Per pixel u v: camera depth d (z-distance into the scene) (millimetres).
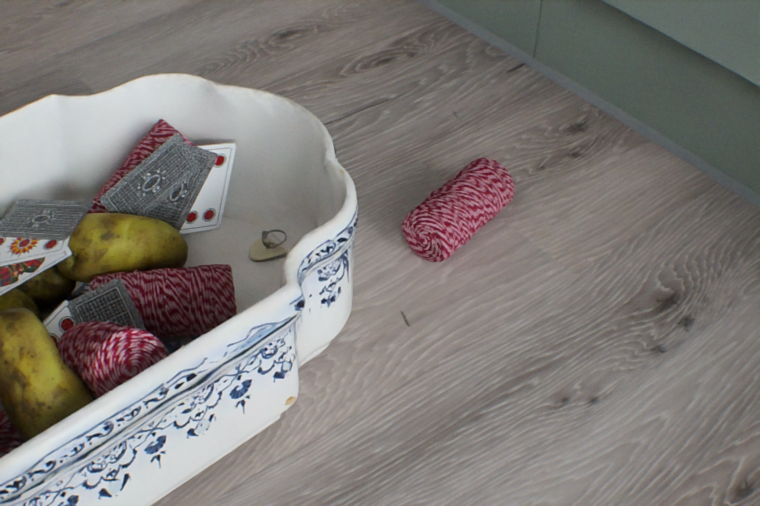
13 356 568
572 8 1011
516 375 772
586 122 1020
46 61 1075
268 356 648
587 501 689
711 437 732
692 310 829
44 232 722
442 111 1024
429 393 757
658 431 735
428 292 834
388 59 1092
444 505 685
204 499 681
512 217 907
